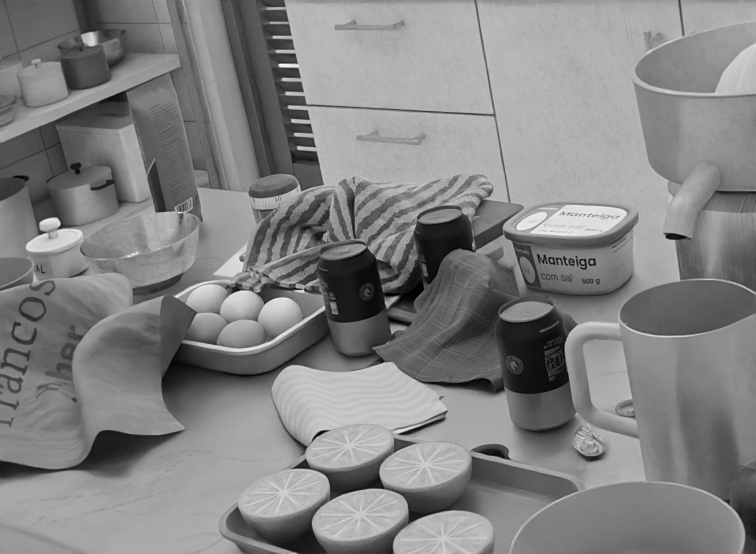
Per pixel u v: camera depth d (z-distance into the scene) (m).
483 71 3.071
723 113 1.129
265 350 1.510
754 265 1.183
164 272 1.764
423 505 1.196
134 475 1.382
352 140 3.387
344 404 1.383
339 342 1.520
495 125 3.107
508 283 1.549
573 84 2.941
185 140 1.935
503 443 1.309
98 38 4.627
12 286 1.767
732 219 1.177
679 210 1.129
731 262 1.192
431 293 1.548
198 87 4.581
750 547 1.102
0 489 1.406
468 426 1.349
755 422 1.151
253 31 4.510
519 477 1.219
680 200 1.132
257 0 4.456
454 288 1.517
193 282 1.800
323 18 3.298
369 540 1.134
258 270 1.635
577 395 1.210
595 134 2.954
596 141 2.959
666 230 1.131
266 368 1.522
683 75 1.288
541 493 1.207
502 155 3.132
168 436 1.442
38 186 4.684
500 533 1.177
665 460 1.164
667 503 1.069
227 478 1.344
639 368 1.145
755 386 1.141
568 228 1.555
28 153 4.645
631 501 1.078
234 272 1.754
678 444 1.150
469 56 3.079
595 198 3.015
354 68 3.297
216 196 2.083
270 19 4.483
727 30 1.289
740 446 1.148
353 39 3.266
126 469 1.396
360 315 1.502
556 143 3.024
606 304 1.528
